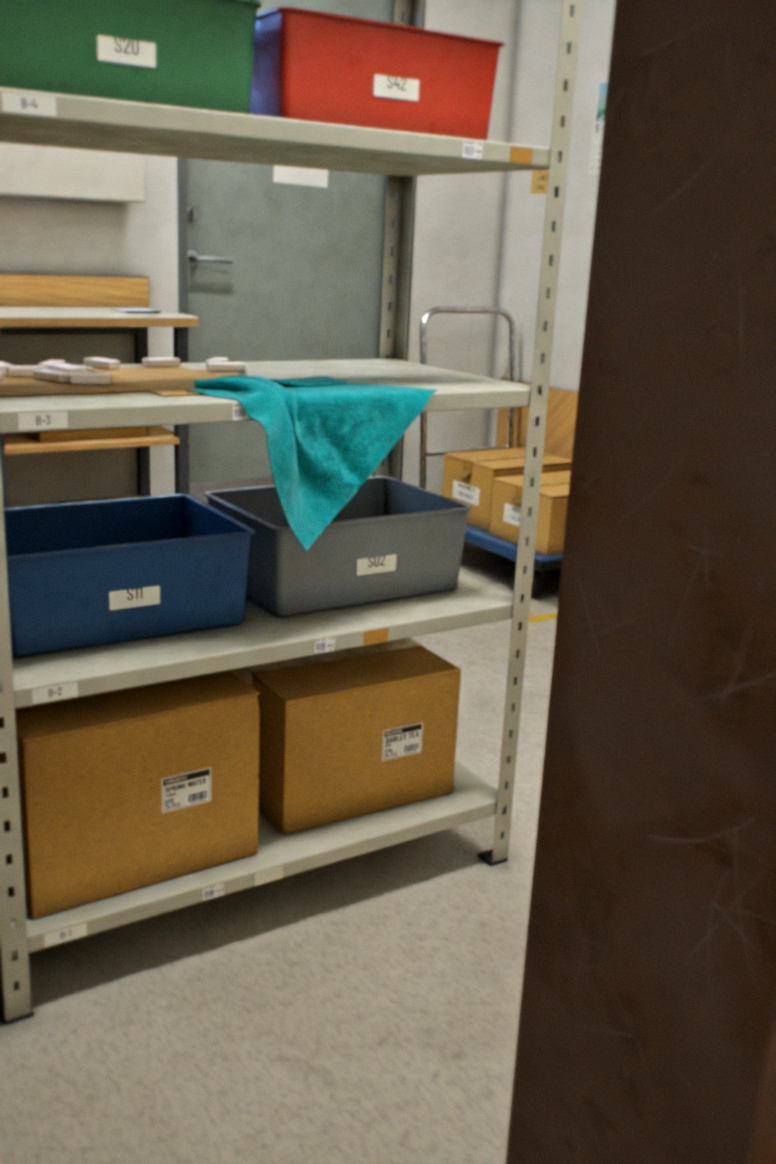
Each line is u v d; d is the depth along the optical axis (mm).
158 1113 1400
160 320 3086
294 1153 1347
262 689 1823
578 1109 522
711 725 424
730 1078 438
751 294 386
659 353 424
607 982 494
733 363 396
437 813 1909
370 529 1771
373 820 1876
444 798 1962
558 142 1651
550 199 1671
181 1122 1387
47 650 1541
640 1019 478
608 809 480
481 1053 1529
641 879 467
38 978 1642
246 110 1490
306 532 1573
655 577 440
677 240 410
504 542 3560
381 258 4037
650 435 433
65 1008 1581
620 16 421
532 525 1828
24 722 1539
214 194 3636
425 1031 1567
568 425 3938
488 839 2084
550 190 1667
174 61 1417
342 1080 1468
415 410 1627
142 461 3529
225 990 1634
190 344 3729
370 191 3941
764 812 408
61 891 1577
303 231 3842
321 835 1822
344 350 4055
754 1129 431
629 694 460
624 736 466
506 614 1853
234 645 1610
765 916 413
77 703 1609
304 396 1538
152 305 3486
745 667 407
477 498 3725
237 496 1925
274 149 1549
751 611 402
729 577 409
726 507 406
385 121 1602
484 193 4043
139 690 1664
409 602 1838
